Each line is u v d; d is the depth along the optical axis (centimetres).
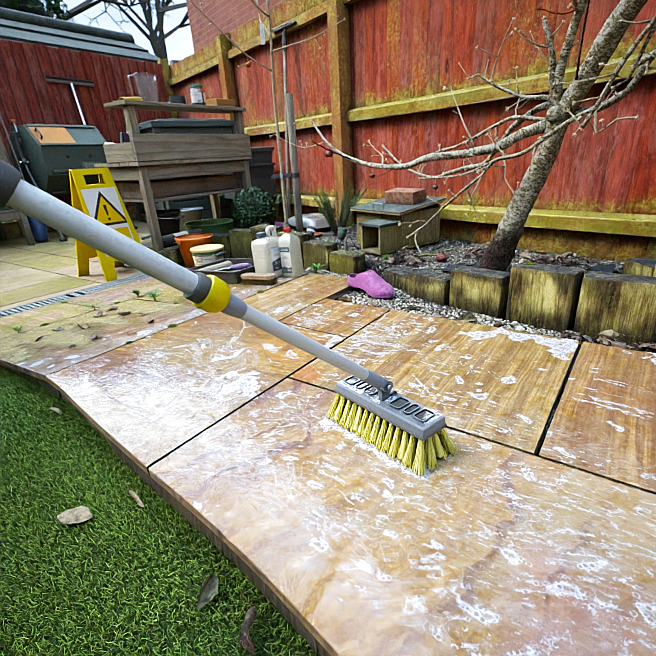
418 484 75.3
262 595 66.9
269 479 78.3
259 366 120.8
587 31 178.5
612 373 107.7
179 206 384.1
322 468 80.3
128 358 130.4
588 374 107.7
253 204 275.6
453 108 233.8
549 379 106.3
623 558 60.9
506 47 205.1
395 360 119.9
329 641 52.4
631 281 123.5
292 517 69.9
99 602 69.0
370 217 242.9
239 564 69.8
